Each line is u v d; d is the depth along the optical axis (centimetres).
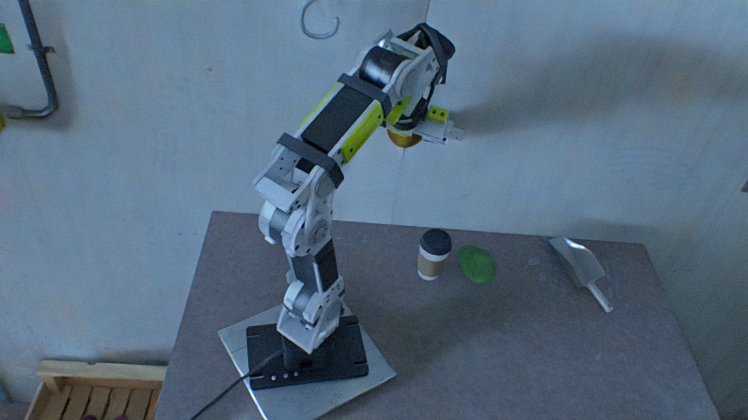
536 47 109.2
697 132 122.3
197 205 135.7
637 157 126.6
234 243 130.0
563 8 104.2
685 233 142.3
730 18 105.6
